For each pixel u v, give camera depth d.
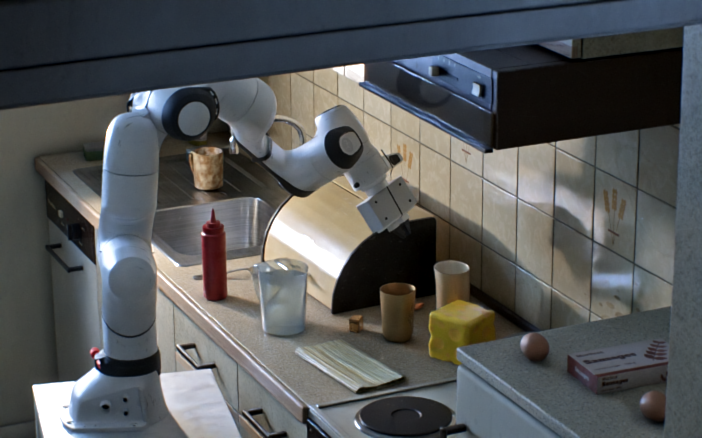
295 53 1.705
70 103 5.400
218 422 3.918
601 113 3.266
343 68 4.060
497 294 4.248
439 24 1.758
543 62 3.214
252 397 4.095
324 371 3.934
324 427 3.719
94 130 5.454
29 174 5.408
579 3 1.821
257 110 3.844
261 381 3.967
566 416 2.867
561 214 3.942
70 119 5.414
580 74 3.225
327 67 1.753
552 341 3.146
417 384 3.870
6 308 5.494
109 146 3.756
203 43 1.665
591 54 3.219
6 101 1.603
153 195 3.794
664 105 3.318
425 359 4.002
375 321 4.205
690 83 2.442
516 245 4.141
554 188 3.955
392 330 4.074
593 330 3.189
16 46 1.593
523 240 4.105
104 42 1.625
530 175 4.037
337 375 3.904
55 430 3.882
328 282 4.268
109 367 3.878
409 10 1.741
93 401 3.878
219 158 5.083
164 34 1.646
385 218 4.068
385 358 4.009
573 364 3.002
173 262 4.567
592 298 3.874
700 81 2.421
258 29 1.683
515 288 4.172
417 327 4.170
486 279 4.286
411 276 4.312
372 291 4.276
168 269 4.525
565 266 3.956
